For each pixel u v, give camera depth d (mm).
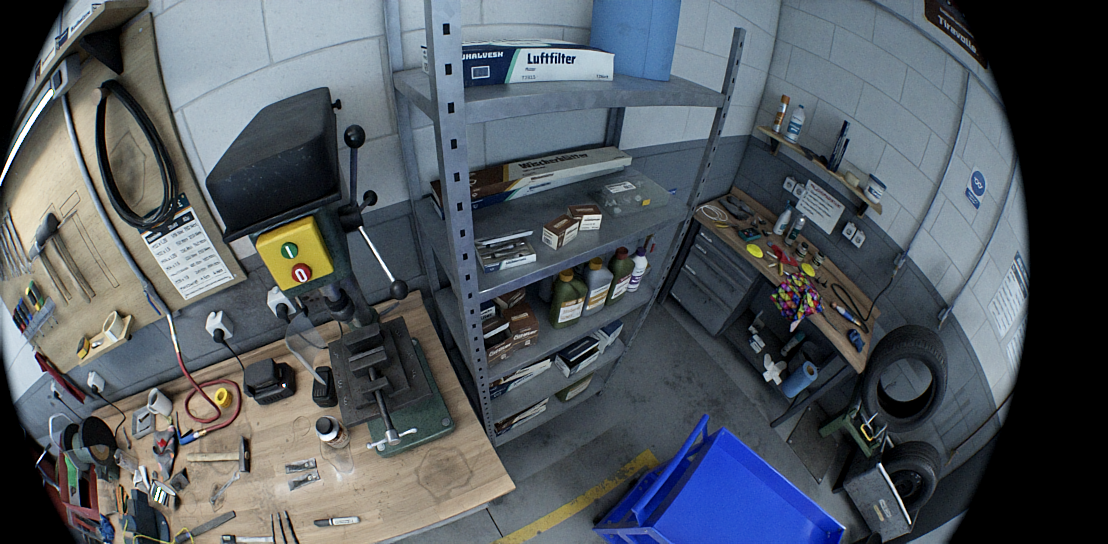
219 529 414
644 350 1971
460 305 642
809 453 1233
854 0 499
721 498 690
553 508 1283
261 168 256
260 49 420
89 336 350
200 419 648
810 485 1075
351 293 637
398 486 654
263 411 744
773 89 1319
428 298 1151
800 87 1144
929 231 596
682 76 1035
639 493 1209
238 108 469
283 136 294
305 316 450
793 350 1698
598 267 896
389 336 670
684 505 699
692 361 1887
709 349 1946
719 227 1568
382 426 742
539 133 931
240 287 719
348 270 413
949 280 471
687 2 796
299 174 285
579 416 1660
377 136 703
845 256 1211
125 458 352
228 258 636
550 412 1568
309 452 682
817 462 1165
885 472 621
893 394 857
